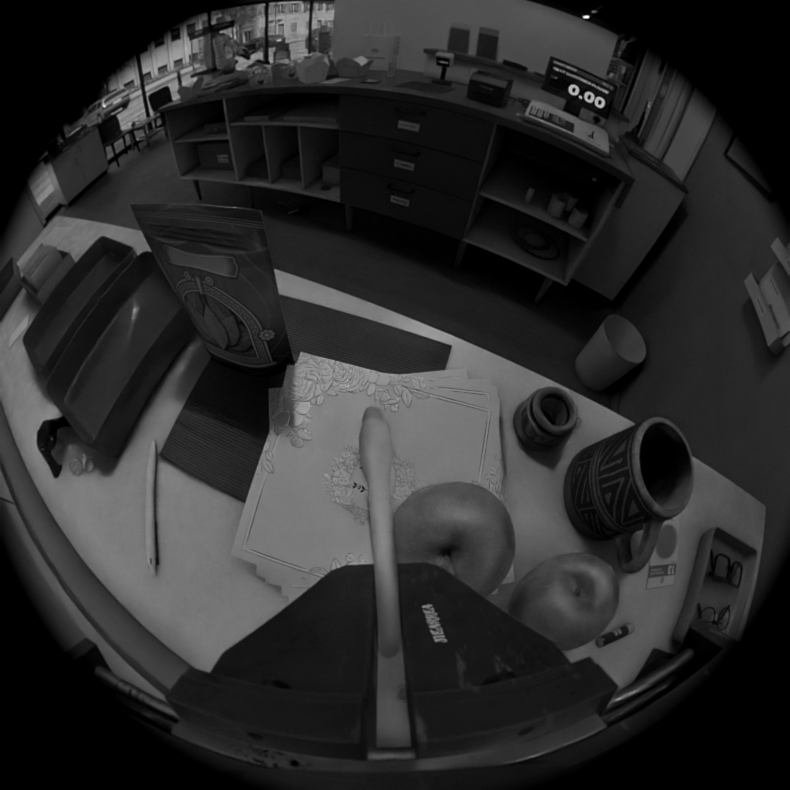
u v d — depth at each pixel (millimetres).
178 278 239
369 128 1097
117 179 2279
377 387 322
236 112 1209
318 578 245
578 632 170
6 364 297
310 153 1406
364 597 87
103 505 253
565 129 837
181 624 216
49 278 333
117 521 249
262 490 270
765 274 459
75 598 146
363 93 944
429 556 190
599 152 837
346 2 885
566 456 330
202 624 221
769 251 421
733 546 267
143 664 144
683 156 1286
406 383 327
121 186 2166
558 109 894
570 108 870
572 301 1698
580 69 681
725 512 302
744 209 523
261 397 327
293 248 1685
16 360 306
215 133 1376
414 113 951
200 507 274
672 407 924
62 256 385
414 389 325
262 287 232
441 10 869
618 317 1288
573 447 335
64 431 278
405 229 1821
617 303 1697
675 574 266
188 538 258
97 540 233
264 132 1265
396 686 217
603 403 1420
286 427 296
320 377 320
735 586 223
